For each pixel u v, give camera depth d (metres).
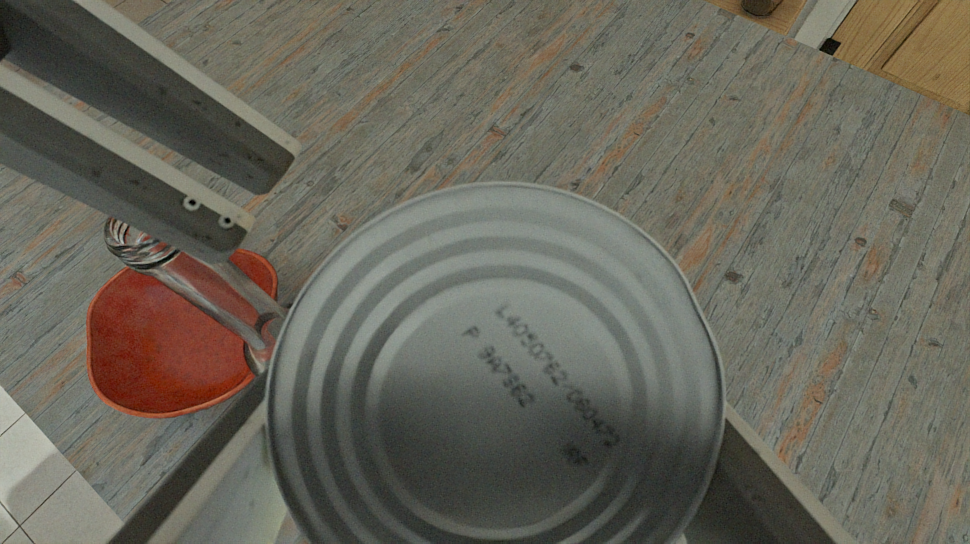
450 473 0.086
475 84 0.645
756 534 0.075
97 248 0.548
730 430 0.093
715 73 0.649
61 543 1.074
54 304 0.520
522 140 0.605
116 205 0.095
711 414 0.089
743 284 0.521
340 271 0.082
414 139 0.608
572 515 0.088
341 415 0.084
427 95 0.638
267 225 0.558
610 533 0.089
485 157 0.595
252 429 0.082
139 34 0.092
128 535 0.060
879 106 0.622
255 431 0.082
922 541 0.419
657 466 0.088
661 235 0.547
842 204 0.561
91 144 0.086
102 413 0.472
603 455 0.087
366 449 0.085
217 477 0.071
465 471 0.086
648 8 0.703
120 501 0.439
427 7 0.710
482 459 0.086
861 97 0.629
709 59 0.660
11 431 1.176
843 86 0.637
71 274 0.535
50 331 0.507
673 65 0.656
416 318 0.084
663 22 0.691
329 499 0.085
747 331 0.499
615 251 0.085
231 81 0.653
